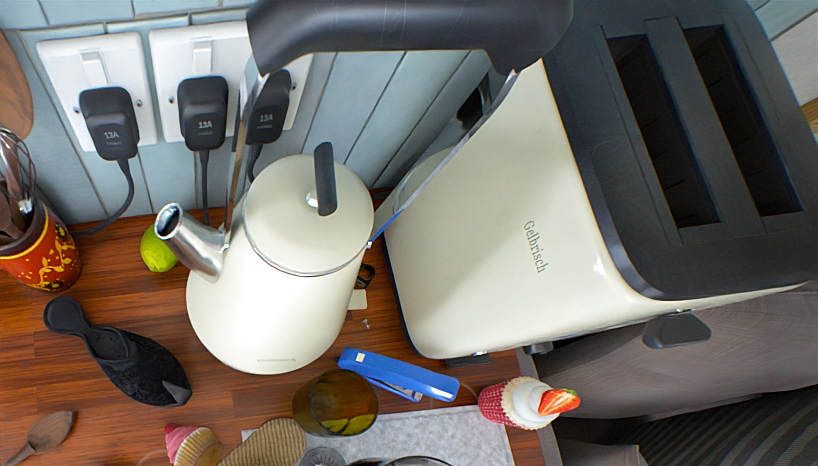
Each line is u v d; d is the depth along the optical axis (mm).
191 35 216
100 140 261
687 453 591
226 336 296
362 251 212
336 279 212
